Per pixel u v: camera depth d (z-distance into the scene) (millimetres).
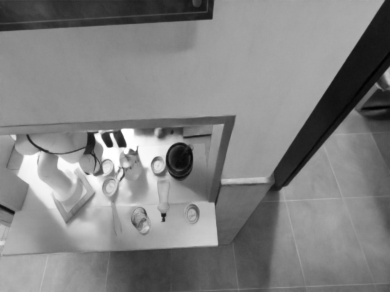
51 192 1168
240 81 508
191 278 1809
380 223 1958
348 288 1742
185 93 532
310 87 530
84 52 437
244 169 858
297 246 1894
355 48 904
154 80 498
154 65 466
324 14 393
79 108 561
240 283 1781
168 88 518
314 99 563
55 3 338
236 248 1902
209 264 1852
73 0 335
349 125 2441
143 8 348
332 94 1108
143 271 1843
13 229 1098
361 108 2470
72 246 1053
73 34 407
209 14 359
